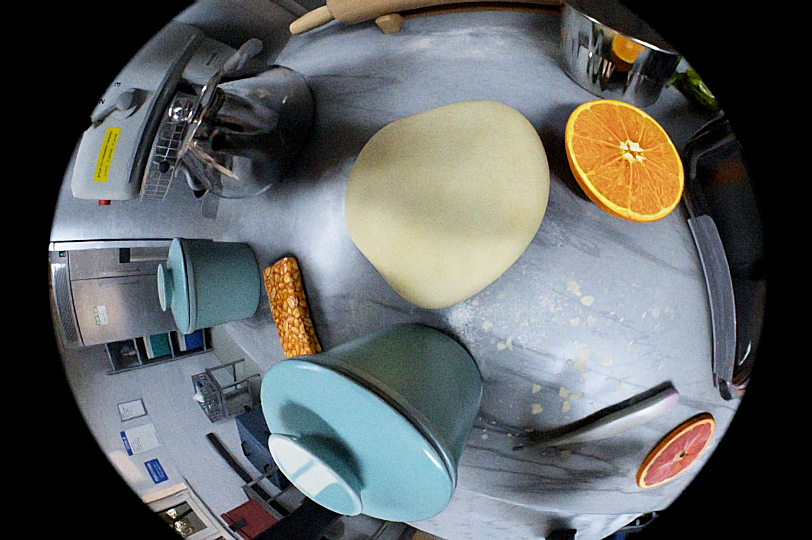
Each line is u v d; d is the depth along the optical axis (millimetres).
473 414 110
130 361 1385
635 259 101
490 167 98
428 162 109
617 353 107
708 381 65
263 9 200
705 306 74
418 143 114
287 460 73
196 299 166
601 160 81
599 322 113
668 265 90
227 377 2119
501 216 101
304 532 138
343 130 180
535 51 107
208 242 200
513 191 98
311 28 156
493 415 142
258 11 202
